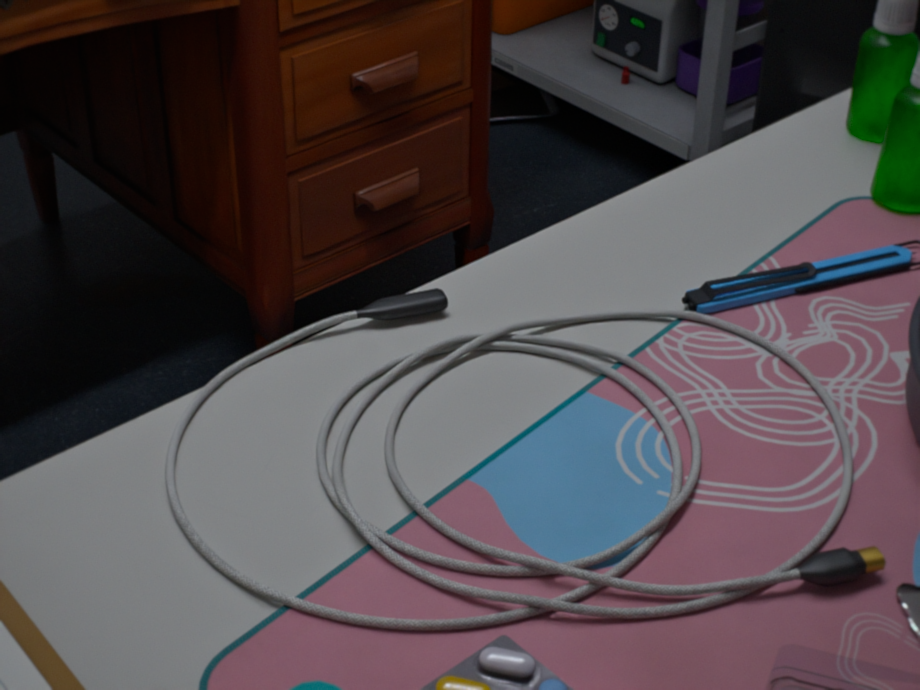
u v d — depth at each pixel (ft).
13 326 7.400
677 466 1.992
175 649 1.743
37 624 1.773
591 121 9.268
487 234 7.247
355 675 1.705
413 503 1.930
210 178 6.413
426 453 2.041
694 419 2.096
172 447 2.025
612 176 8.701
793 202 2.609
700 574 1.844
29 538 1.894
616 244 2.488
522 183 8.621
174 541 1.893
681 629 1.768
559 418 2.095
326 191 6.383
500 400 2.139
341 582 1.827
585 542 1.889
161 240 8.074
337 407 2.103
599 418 2.096
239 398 2.136
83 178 8.623
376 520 1.929
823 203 2.607
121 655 1.734
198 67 6.117
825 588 1.825
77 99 7.157
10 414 6.826
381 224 6.720
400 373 2.189
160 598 1.811
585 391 2.146
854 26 7.600
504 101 9.445
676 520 1.924
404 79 6.264
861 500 1.959
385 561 1.858
